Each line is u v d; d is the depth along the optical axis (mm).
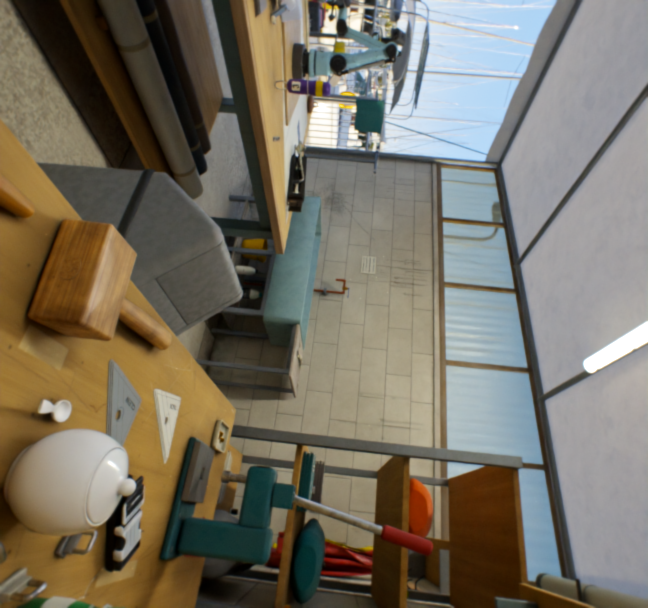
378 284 4065
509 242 4349
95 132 1795
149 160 1868
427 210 4503
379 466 3285
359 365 3678
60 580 505
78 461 399
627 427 2456
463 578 1695
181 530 858
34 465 391
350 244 4285
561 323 3273
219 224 2247
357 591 1858
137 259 968
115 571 639
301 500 902
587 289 2936
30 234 405
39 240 417
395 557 1319
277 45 1622
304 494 1362
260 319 3881
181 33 2043
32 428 433
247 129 1666
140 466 690
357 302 3971
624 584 2429
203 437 1013
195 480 891
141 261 966
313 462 1447
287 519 1278
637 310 2448
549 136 3606
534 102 3992
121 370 596
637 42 2563
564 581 2271
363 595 1885
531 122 4016
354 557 2439
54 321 405
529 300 3881
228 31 1326
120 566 598
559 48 3564
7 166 370
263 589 1731
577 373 3045
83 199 1054
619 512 2481
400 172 4762
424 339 3797
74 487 388
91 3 1376
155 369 713
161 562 820
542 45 3608
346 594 1857
